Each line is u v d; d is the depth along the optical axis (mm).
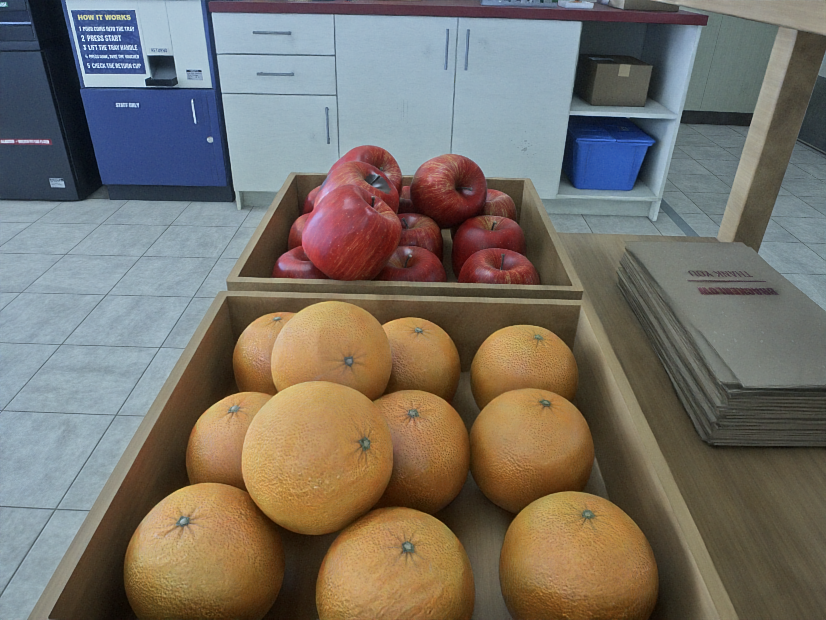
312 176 713
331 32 2408
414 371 395
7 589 1130
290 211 688
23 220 2689
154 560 260
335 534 353
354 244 464
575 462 332
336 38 2419
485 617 309
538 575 266
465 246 588
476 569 334
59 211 2788
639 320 573
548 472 328
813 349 438
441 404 350
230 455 319
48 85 2603
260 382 402
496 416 348
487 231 582
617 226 2757
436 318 467
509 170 2692
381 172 563
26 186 2849
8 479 1370
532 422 336
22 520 1272
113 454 1450
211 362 428
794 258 2504
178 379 369
